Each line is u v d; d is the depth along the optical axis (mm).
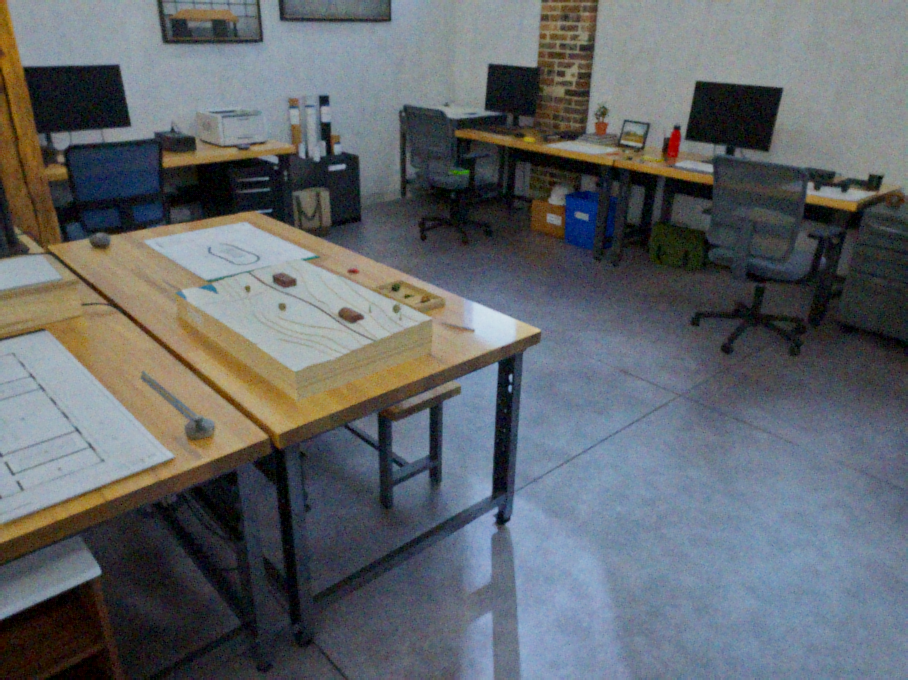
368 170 6509
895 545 2431
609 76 5573
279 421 1658
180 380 1832
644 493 2667
